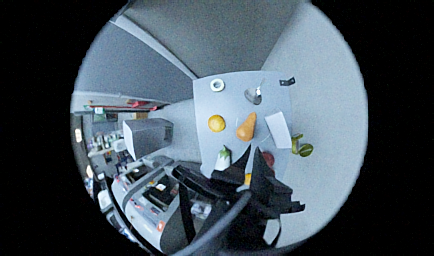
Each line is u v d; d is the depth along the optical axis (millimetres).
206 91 317
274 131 237
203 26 160
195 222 484
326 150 78
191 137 1346
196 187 60
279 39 176
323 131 100
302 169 166
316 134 129
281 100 264
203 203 544
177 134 1400
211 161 339
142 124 820
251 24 144
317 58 63
